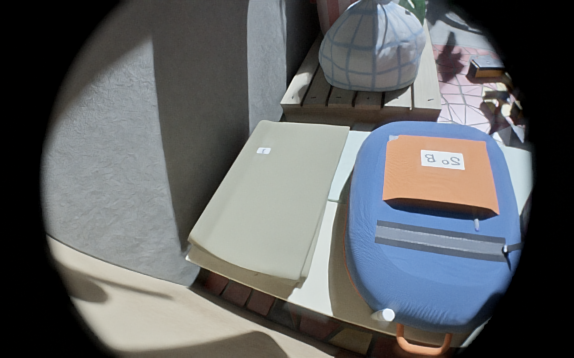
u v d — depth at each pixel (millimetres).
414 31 546
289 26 788
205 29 435
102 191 305
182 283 487
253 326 351
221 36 483
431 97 589
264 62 672
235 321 336
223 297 527
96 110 278
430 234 262
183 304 301
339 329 429
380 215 295
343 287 331
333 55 632
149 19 319
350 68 604
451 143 310
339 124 753
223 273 393
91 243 295
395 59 560
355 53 574
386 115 655
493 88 682
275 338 318
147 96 350
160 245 420
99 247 307
